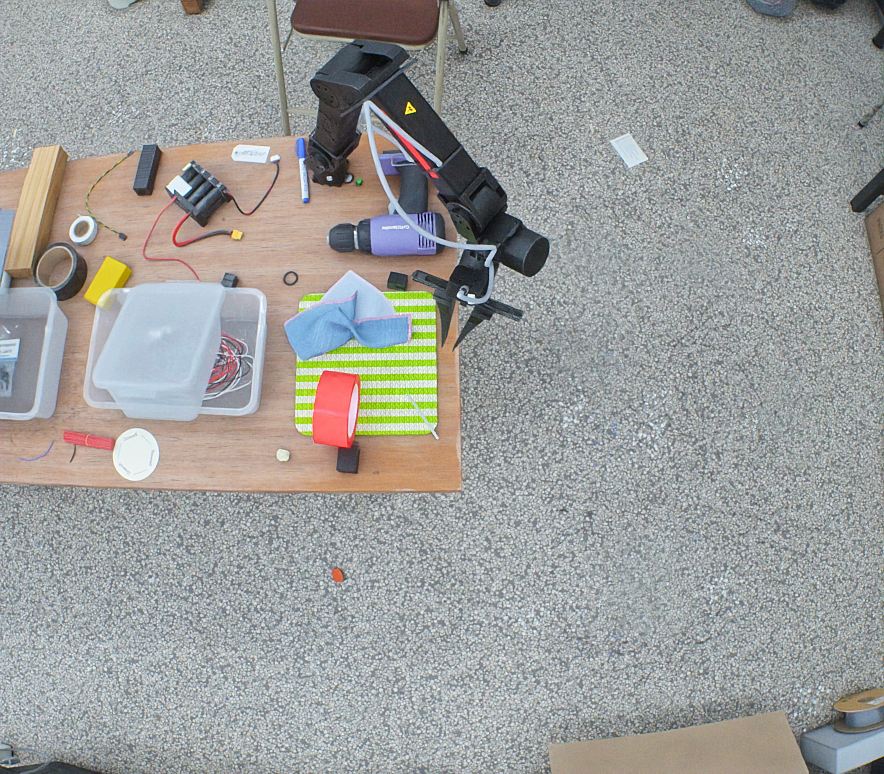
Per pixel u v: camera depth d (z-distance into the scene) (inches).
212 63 85.41
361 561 71.45
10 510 72.23
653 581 70.81
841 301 77.84
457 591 70.77
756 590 70.37
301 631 69.78
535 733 67.31
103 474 45.01
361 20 64.87
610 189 80.76
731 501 72.60
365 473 45.11
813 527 71.80
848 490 72.67
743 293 77.93
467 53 85.28
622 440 74.17
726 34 86.95
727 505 72.51
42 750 65.78
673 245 79.20
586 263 78.61
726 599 70.22
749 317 77.27
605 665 68.88
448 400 46.15
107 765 65.76
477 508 72.66
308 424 45.64
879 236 77.00
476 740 67.19
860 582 70.21
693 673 68.47
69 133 83.44
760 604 70.00
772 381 75.58
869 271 78.81
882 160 82.76
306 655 69.22
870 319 77.35
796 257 79.06
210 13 87.62
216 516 72.40
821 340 76.70
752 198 80.79
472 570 71.24
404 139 35.79
